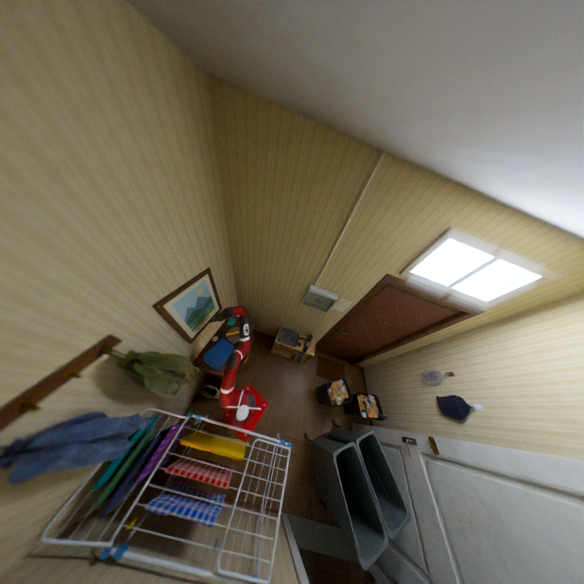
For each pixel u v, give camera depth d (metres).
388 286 1.207
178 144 0.587
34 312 0.394
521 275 0.884
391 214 0.815
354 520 1.066
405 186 0.717
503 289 0.973
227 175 0.860
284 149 0.719
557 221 0.617
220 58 0.442
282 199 0.887
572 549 0.557
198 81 0.577
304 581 0.790
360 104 0.381
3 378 0.383
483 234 0.786
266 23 0.261
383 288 1.235
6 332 0.364
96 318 0.529
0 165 0.292
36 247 0.362
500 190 0.547
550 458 0.657
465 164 0.463
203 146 0.693
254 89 0.562
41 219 0.356
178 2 0.296
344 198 0.811
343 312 1.565
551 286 0.899
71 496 0.672
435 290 1.107
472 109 0.261
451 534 0.838
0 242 0.318
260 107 0.637
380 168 0.691
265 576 0.771
